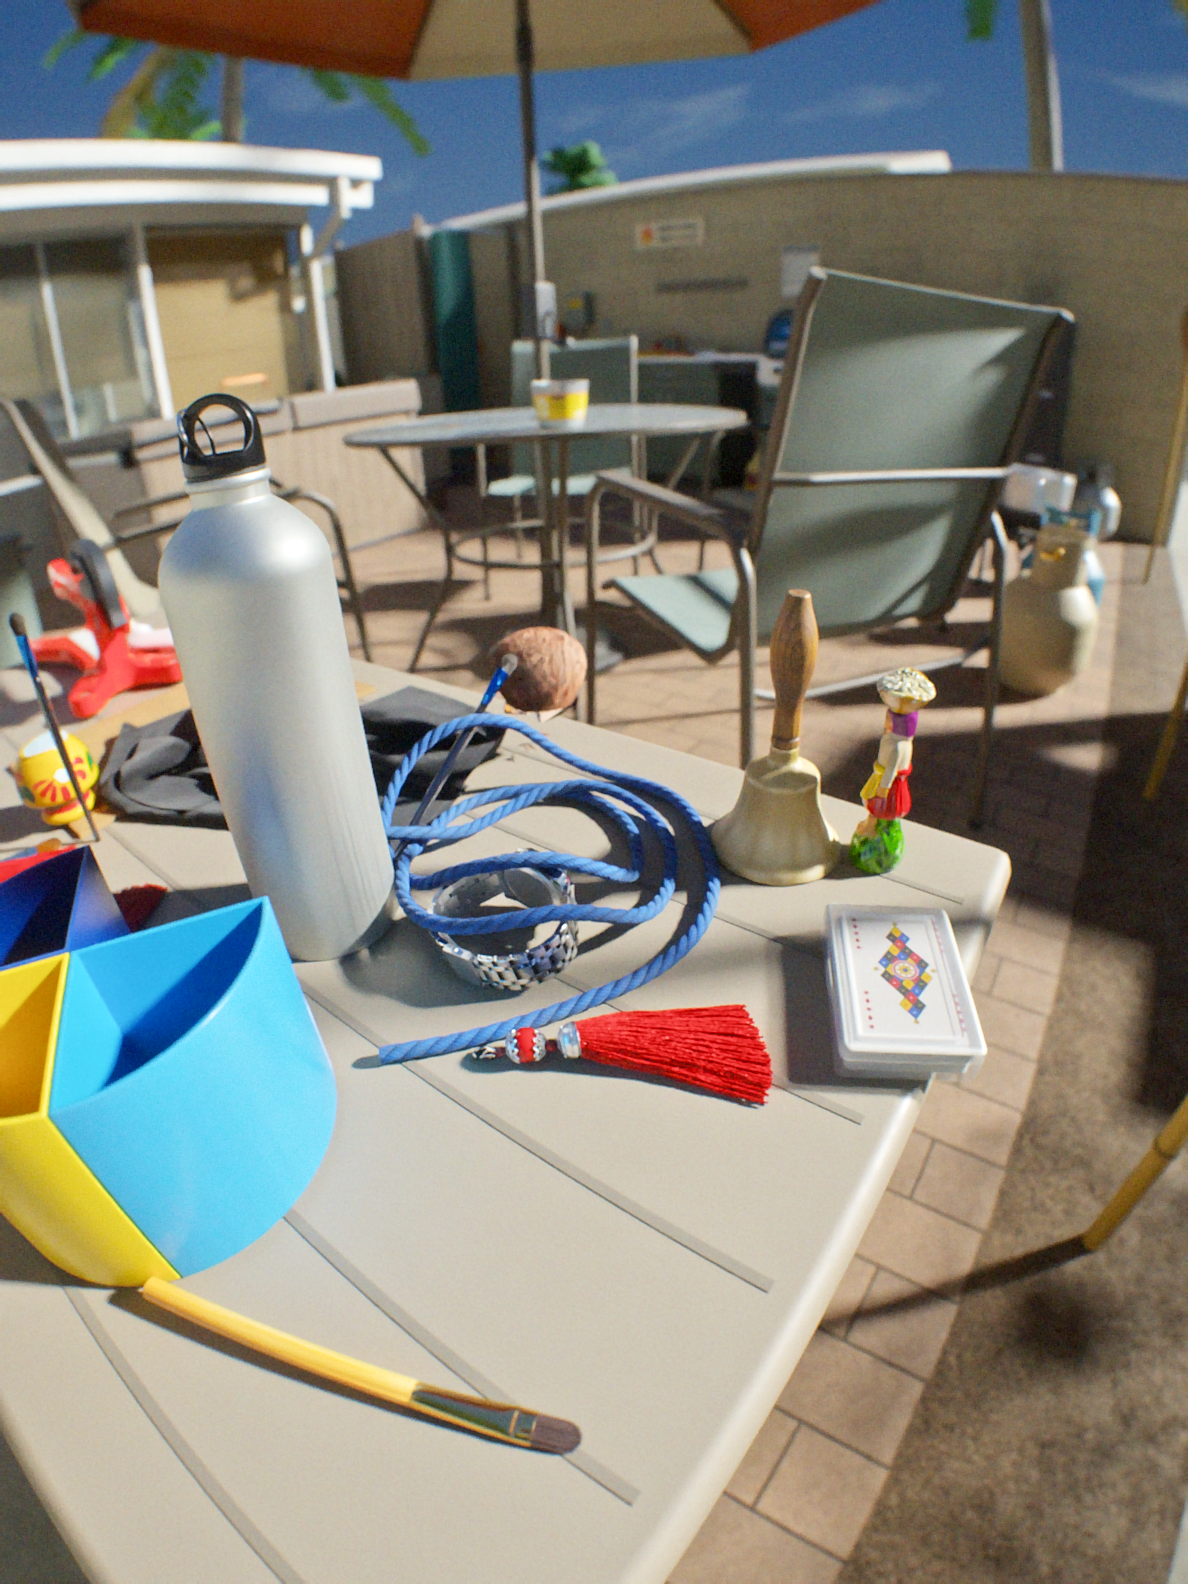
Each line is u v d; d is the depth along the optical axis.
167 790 0.543
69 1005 0.221
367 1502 0.179
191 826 0.511
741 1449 0.197
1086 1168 0.817
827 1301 0.240
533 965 0.356
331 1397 0.207
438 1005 0.363
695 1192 0.273
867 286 0.810
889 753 0.403
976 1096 0.935
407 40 2.103
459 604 2.886
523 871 0.393
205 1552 0.160
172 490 2.930
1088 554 2.241
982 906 0.408
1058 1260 0.722
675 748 1.809
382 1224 0.264
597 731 0.609
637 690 2.107
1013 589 1.957
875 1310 0.708
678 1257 0.251
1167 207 2.985
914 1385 0.632
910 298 0.838
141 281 3.844
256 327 4.715
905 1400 0.620
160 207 3.723
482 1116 0.307
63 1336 0.213
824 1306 0.239
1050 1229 0.757
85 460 3.095
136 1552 0.156
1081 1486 0.514
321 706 0.332
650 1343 0.224
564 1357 0.221
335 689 0.338
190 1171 0.220
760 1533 0.529
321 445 3.462
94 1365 0.206
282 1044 0.256
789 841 0.431
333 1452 0.191
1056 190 3.287
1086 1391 0.592
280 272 4.683
